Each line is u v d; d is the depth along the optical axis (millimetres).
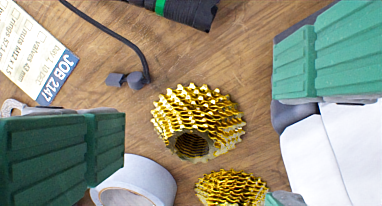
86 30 253
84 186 61
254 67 248
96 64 275
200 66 257
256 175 336
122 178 317
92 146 69
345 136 142
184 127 259
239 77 257
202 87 267
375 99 60
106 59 270
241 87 264
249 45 236
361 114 139
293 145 161
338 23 53
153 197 321
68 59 274
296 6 208
